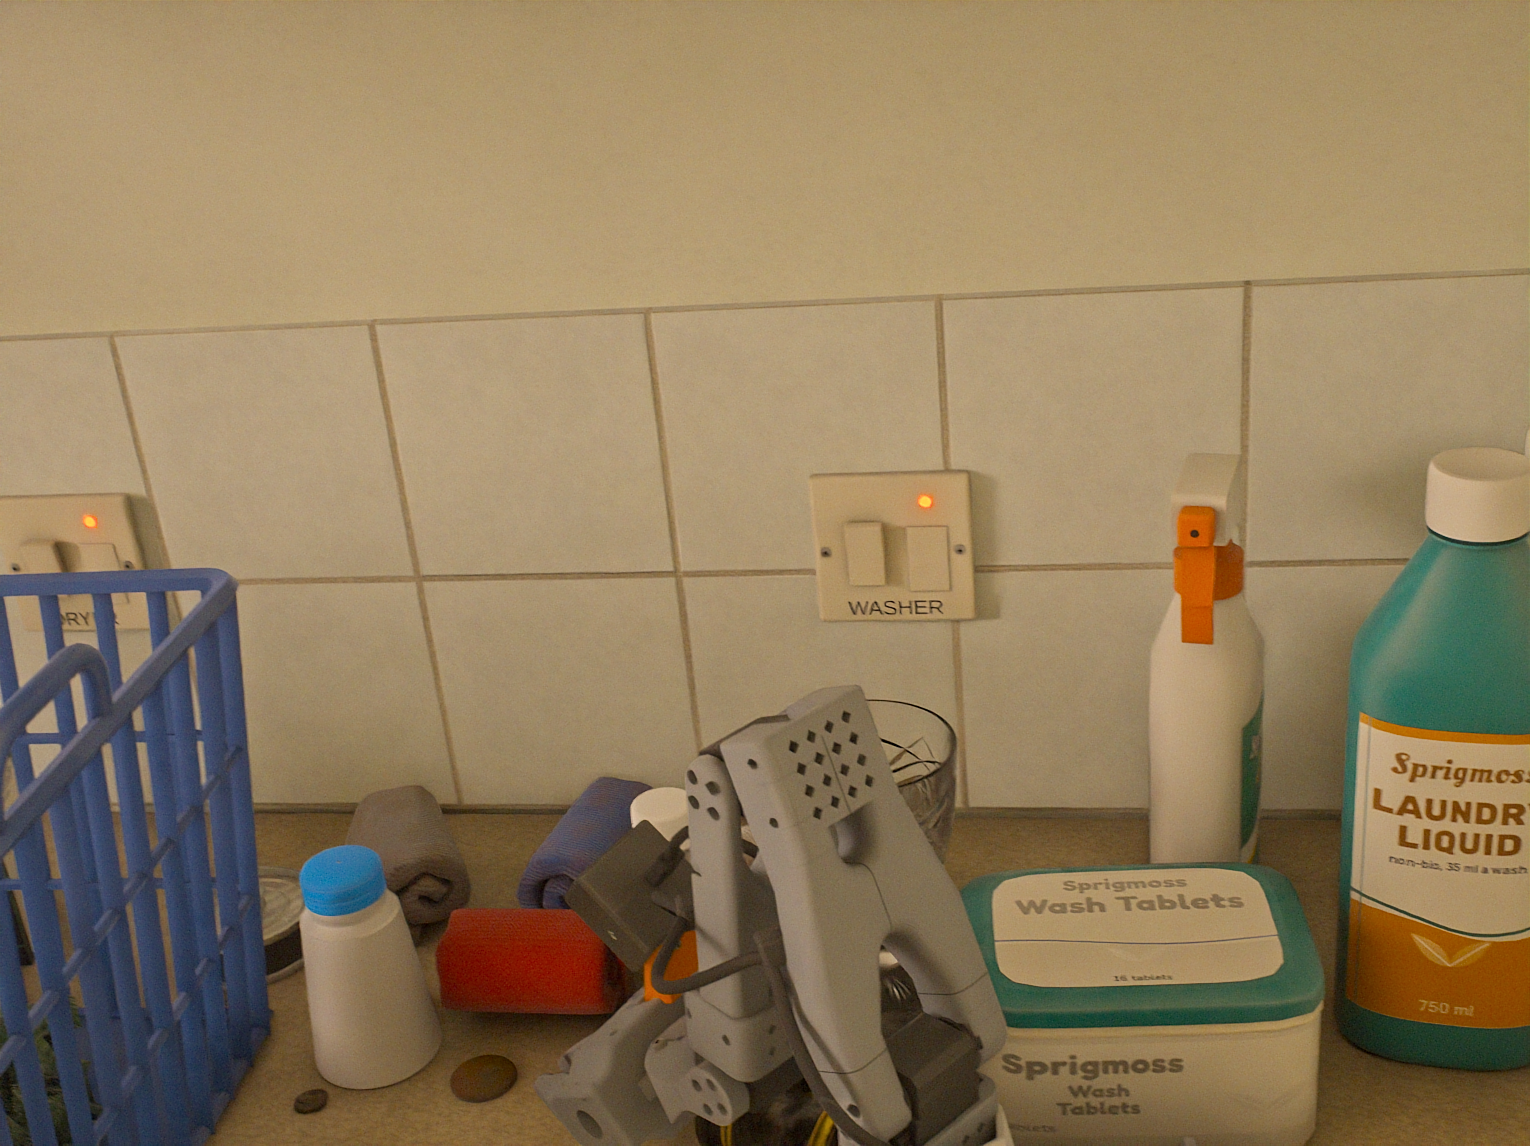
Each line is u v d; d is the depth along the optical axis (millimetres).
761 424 966
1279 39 853
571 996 875
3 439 1042
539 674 1053
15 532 1057
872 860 599
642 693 1047
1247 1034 751
